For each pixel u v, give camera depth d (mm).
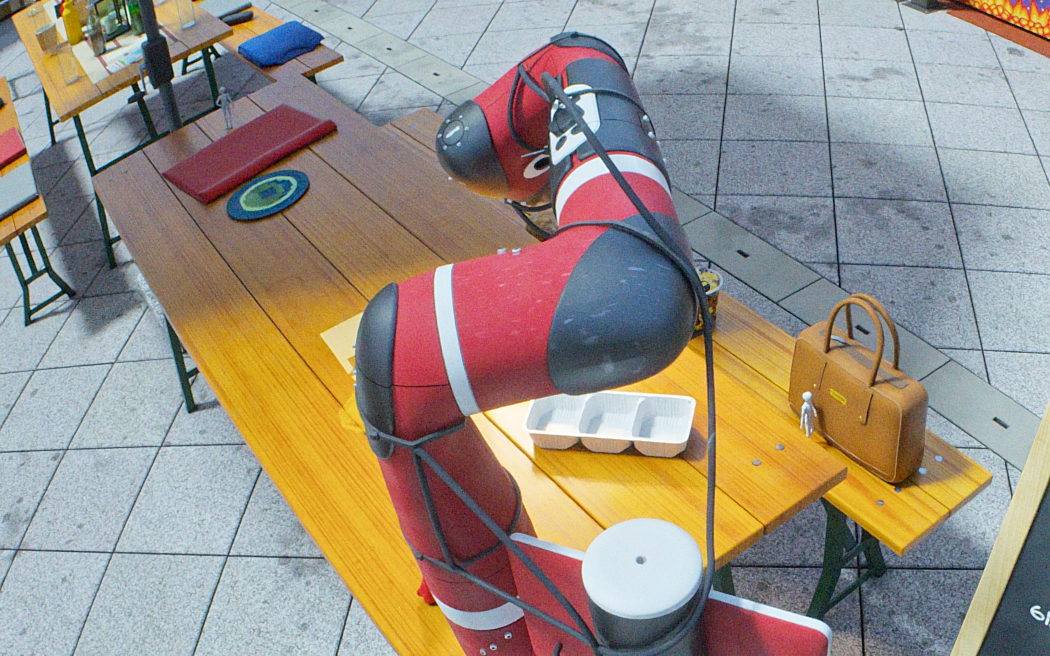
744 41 4388
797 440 1663
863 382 1903
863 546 2315
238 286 1909
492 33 4473
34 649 2198
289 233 2029
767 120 3877
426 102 3996
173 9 3139
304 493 1555
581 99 805
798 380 2029
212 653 2243
